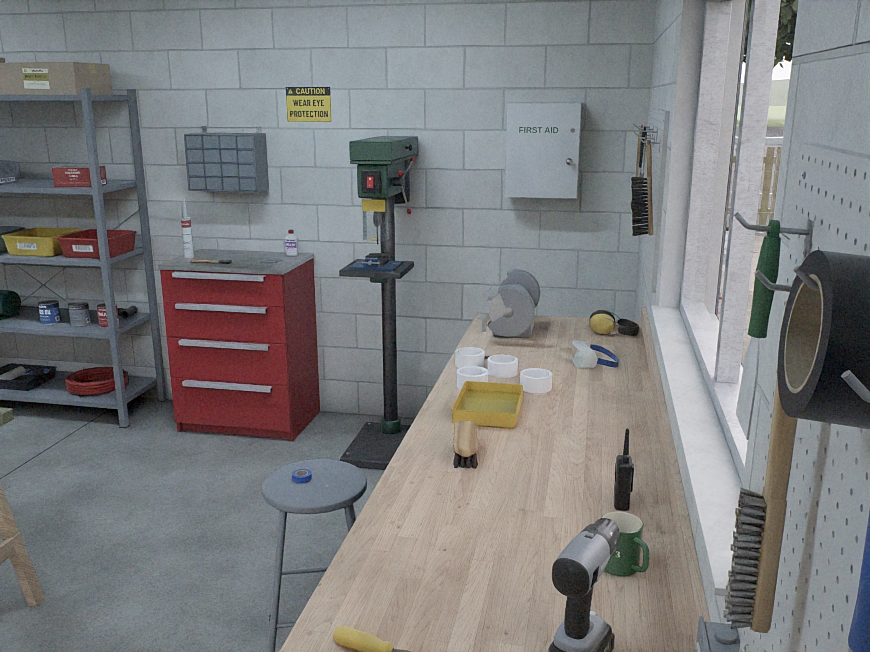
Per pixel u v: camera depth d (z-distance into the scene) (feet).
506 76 13.109
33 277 15.930
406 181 13.384
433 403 7.876
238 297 13.493
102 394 15.091
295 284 13.826
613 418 7.503
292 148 14.163
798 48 3.039
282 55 13.750
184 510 11.773
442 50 13.199
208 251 14.773
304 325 14.368
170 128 14.518
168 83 14.295
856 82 2.318
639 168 10.645
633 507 5.877
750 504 2.323
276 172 14.342
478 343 9.792
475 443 6.564
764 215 34.541
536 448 6.865
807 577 2.352
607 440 7.023
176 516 11.604
